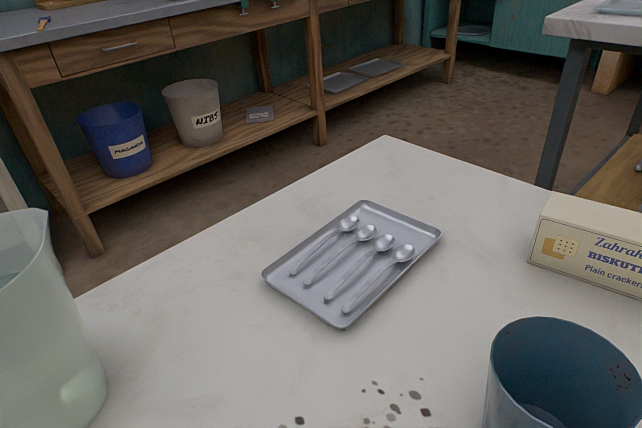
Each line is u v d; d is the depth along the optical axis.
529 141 2.360
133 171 1.863
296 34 2.730
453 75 3.317
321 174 0.704
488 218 0.579
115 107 1.909
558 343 0.321
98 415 0.383
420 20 3.537
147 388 0.402
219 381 0.403
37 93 1.889
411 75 3.380
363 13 3.063
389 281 0.492
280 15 1.955
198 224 1.924
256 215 0.620
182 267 0.538
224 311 0.474
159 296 0.499
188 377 0.408
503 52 3.714
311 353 0.421
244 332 0.448
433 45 3.795
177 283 0.515
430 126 2.598
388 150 0.757
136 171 1.872
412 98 2.985
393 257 0.517
